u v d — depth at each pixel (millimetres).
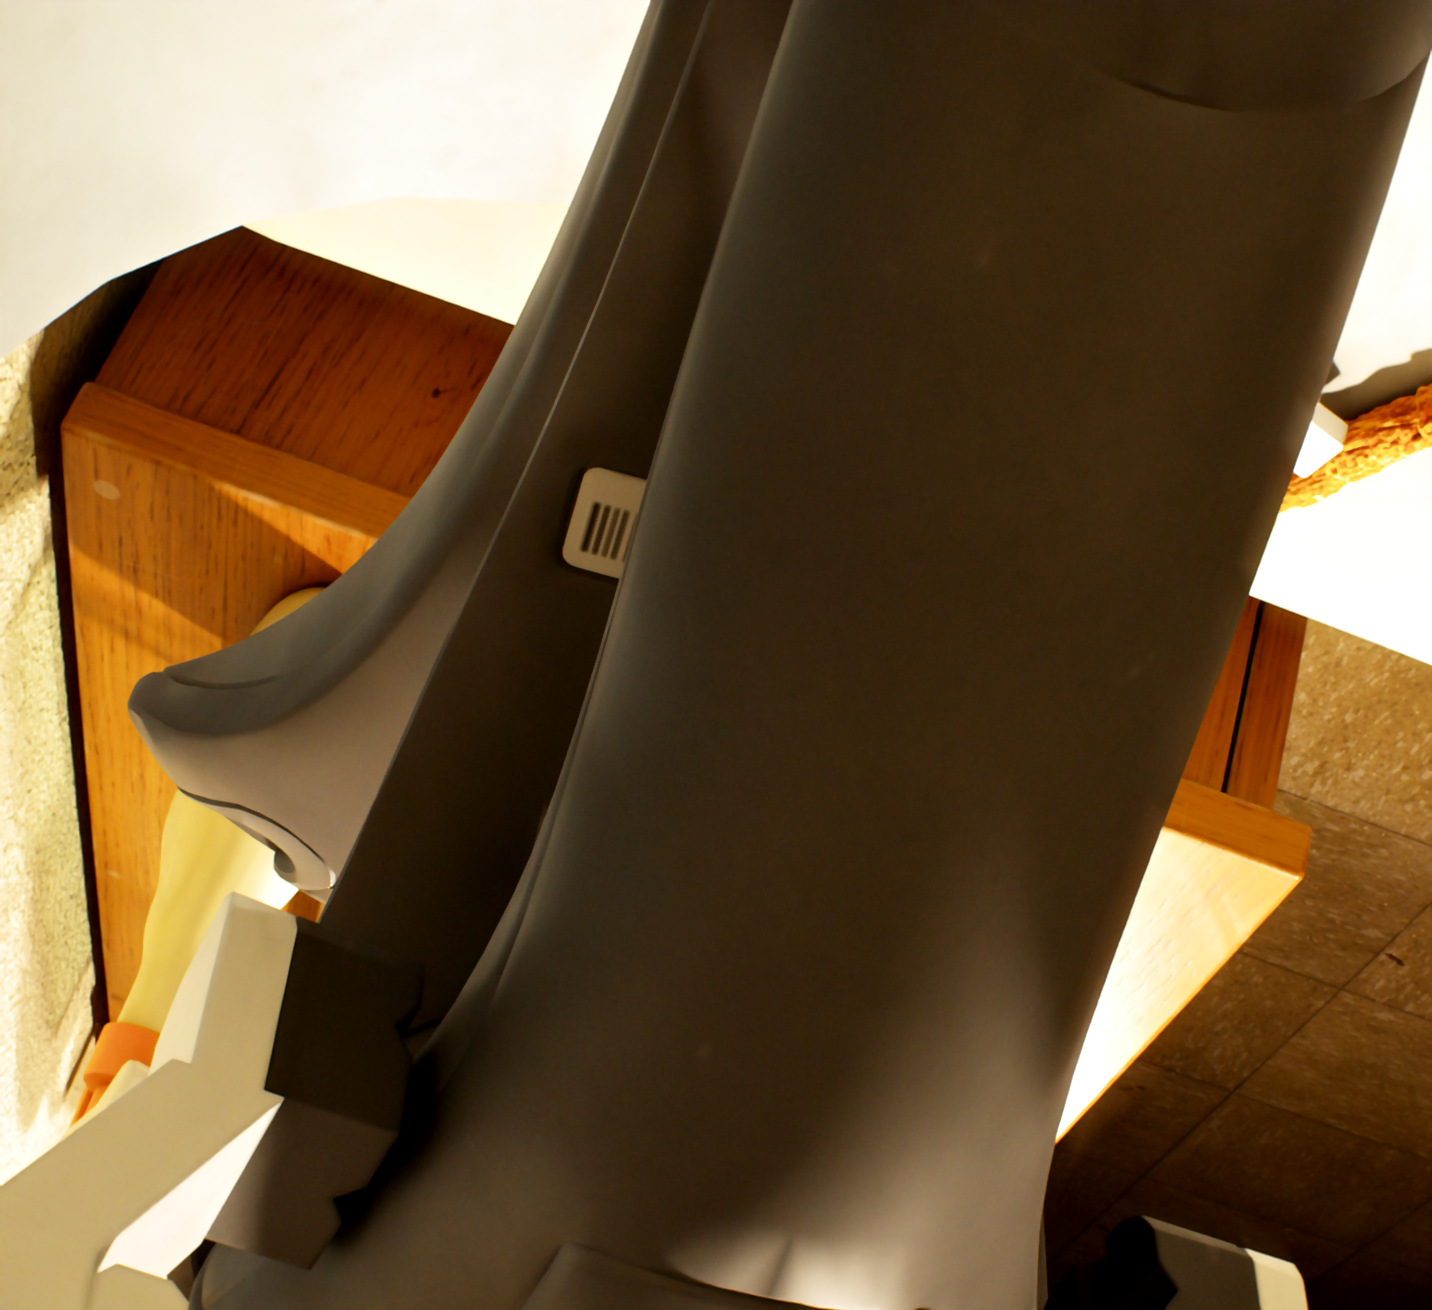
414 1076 163
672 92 189
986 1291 155
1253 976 2465
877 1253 143
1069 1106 971
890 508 125
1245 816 787
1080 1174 2999
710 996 137
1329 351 131
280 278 832
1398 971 2375
